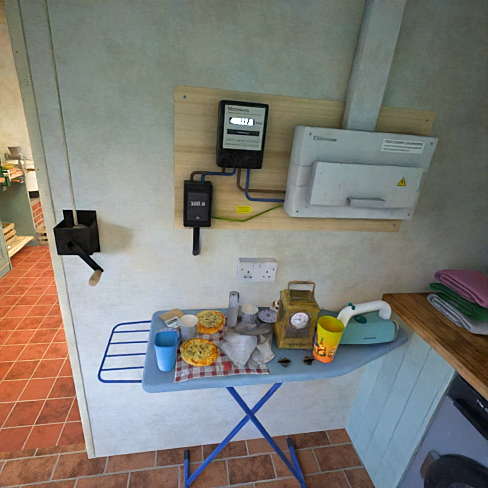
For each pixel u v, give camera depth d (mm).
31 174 3297
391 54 846
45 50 751
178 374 817
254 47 824
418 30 875
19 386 1700
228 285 1125
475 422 883
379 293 1267
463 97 980
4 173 2751
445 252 1236
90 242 878
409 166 942
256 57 834
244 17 792
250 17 794
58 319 2254
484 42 921
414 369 1142
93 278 841
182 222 981
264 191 948
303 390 1440
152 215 967
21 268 2893
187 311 1083
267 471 1391
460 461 930
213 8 773
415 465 1143
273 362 887
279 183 982
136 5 744
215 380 811
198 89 832
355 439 1521
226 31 798
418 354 1123
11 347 1962
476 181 1121
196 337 960
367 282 1232
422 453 1111
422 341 1105
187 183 877
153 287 1075
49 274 2833
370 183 910
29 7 713
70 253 881
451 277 1133
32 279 2730
